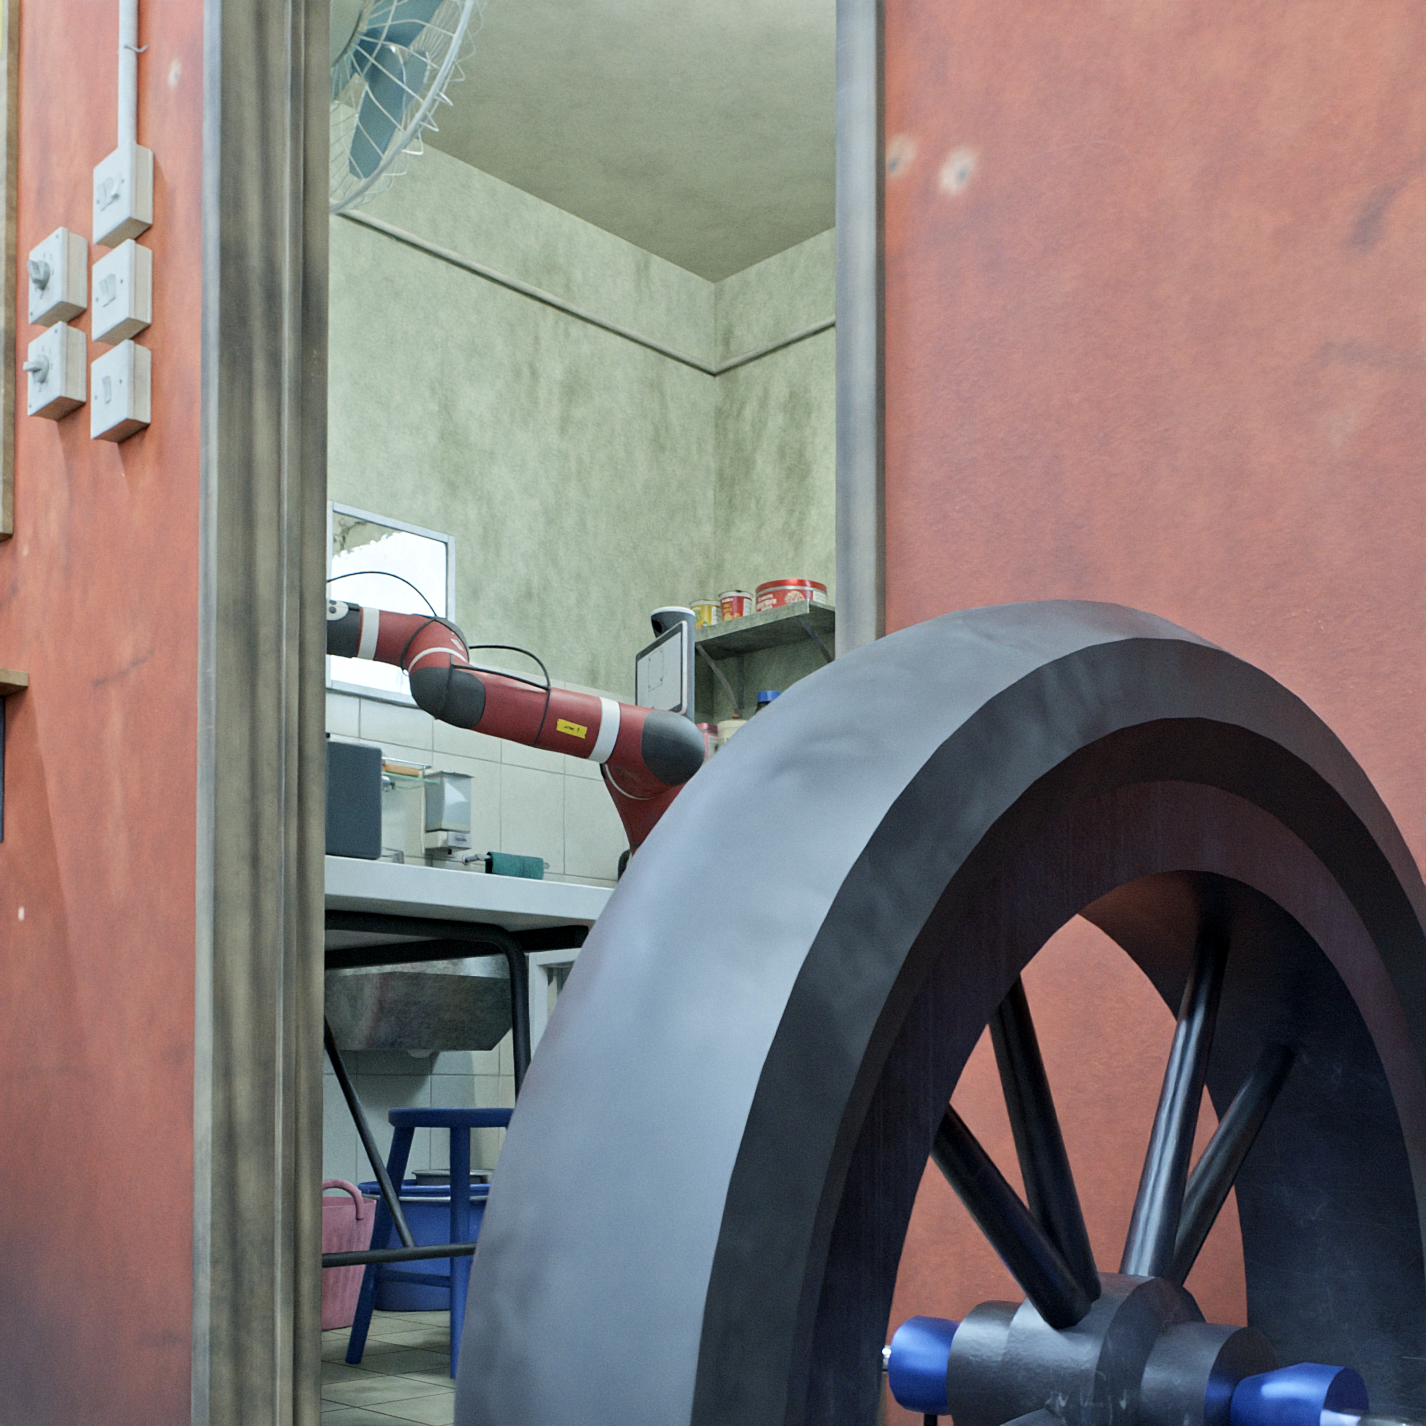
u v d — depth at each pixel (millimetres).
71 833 1970
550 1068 463
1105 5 1000
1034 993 1023
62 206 2018
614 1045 448
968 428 1065
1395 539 871
